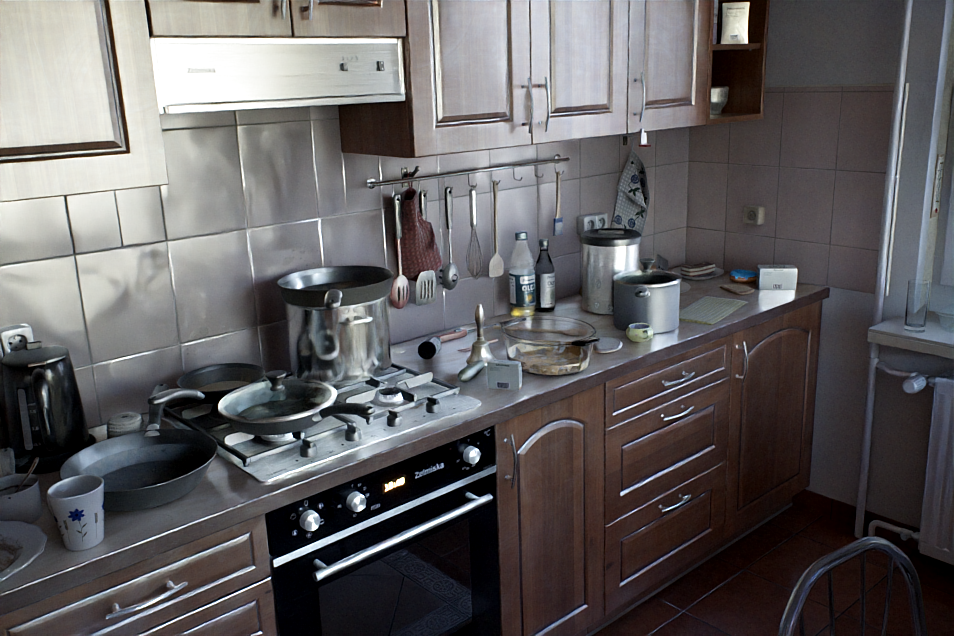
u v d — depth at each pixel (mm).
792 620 1317
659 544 2670
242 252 2206
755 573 2916
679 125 2795
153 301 2078
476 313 2364
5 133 1534
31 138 1562
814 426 3222
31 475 1648
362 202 2419
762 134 3134
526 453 2193
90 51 1601
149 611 1589
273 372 1915
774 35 3037
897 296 2903
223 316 2203
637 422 2483
